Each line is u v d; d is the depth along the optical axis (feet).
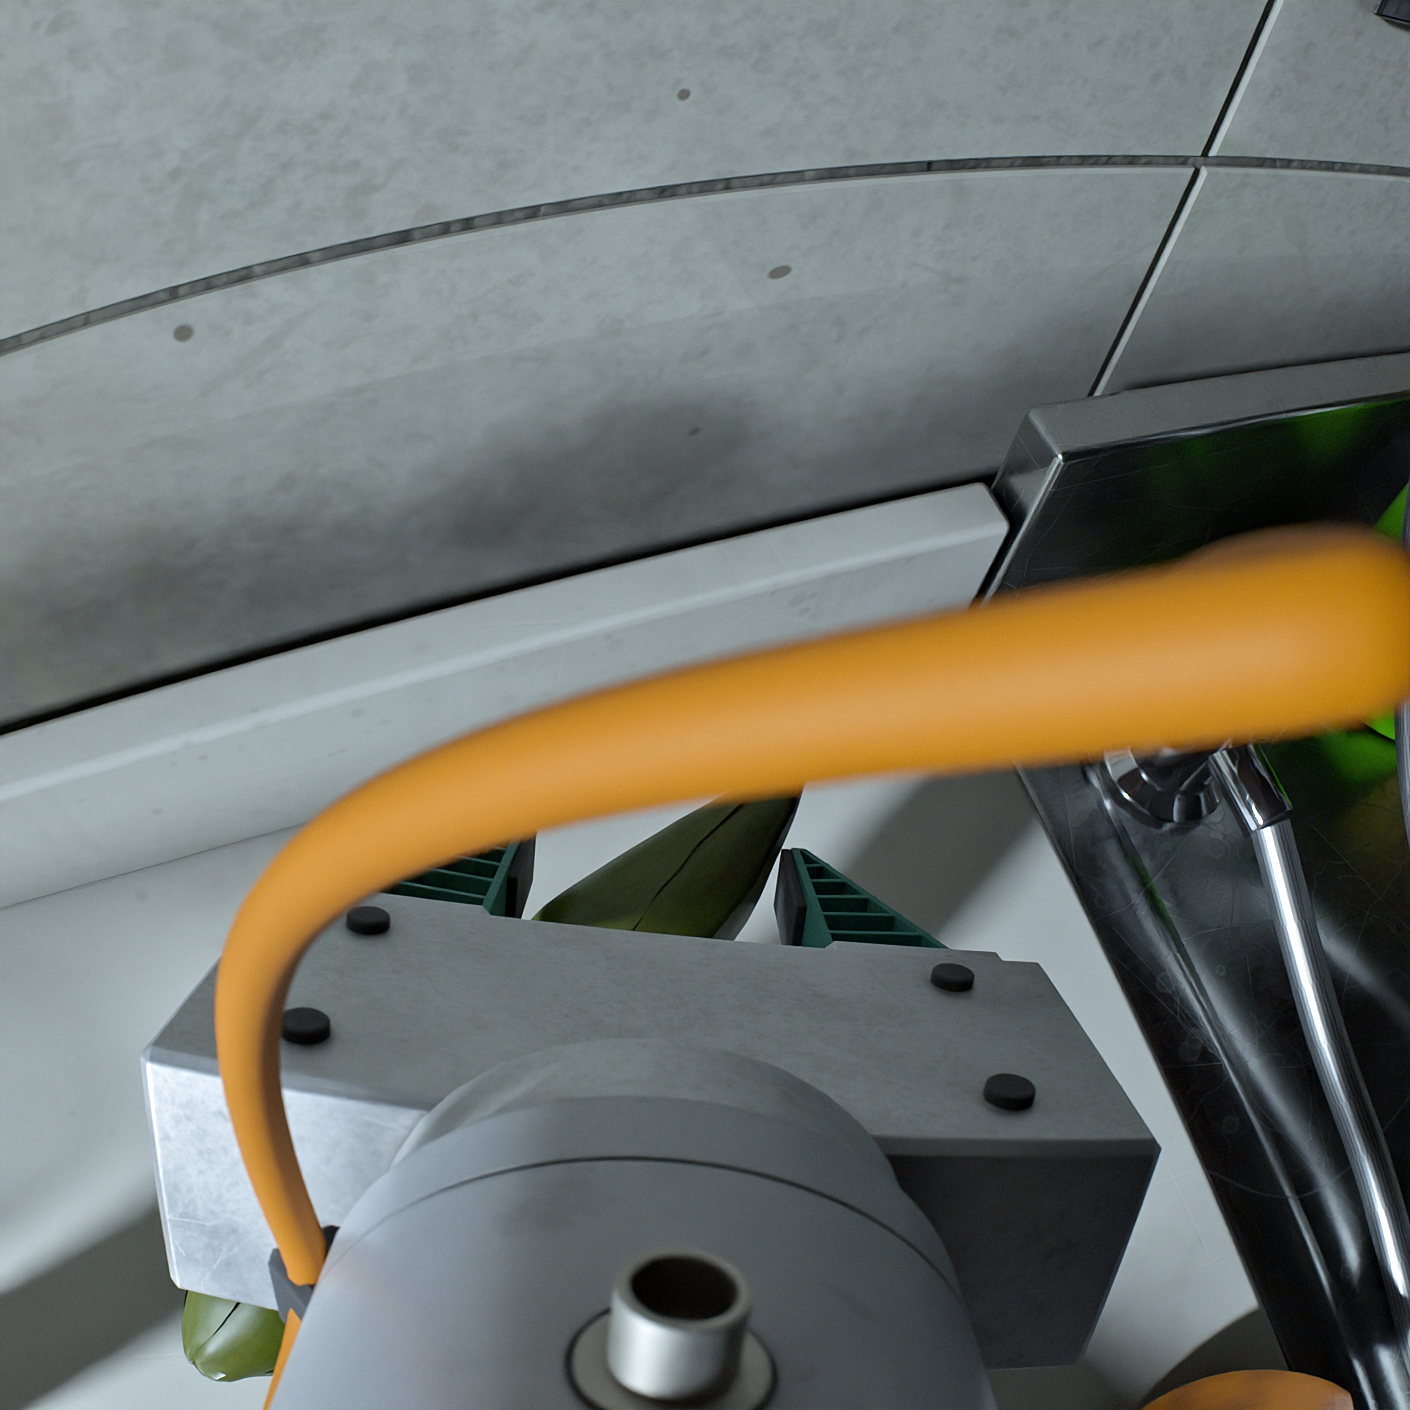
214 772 0.901
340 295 0.711
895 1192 0.319
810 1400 0.207
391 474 0.878
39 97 0.493
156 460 0.764
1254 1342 0.873
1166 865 1.145
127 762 0.842
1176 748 1.093
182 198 0.595
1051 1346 0.407
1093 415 0.985
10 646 0.854
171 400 0.724
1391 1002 1.089
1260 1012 1.073
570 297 0.791
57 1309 0.789
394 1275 0.257
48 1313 0.785
